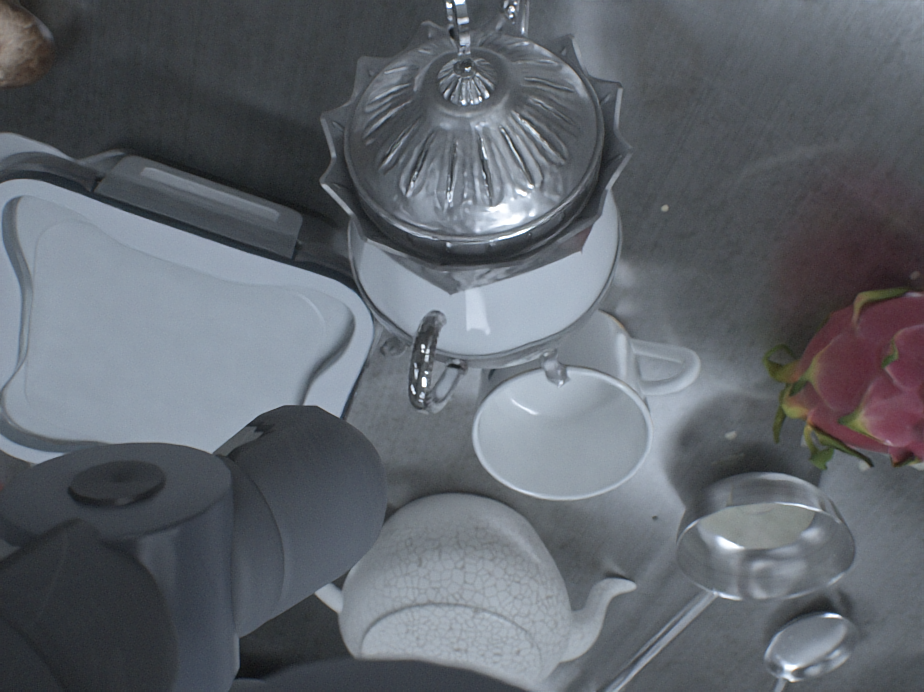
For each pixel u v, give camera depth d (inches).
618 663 23.71
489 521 18.94
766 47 13.68
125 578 2.53
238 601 3.01
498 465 16.77
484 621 17.79
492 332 11.96
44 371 15.61
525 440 17.76
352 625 18.83
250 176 15.69
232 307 14.46
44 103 15.13
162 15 14.07
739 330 16.91
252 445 3.27
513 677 18.83
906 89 13.91
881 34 13.44
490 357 12.39
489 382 15.81
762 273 16.12
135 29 14.24
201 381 15.48
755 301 16.49
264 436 3.34
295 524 3.15
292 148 15.30
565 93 10.69
